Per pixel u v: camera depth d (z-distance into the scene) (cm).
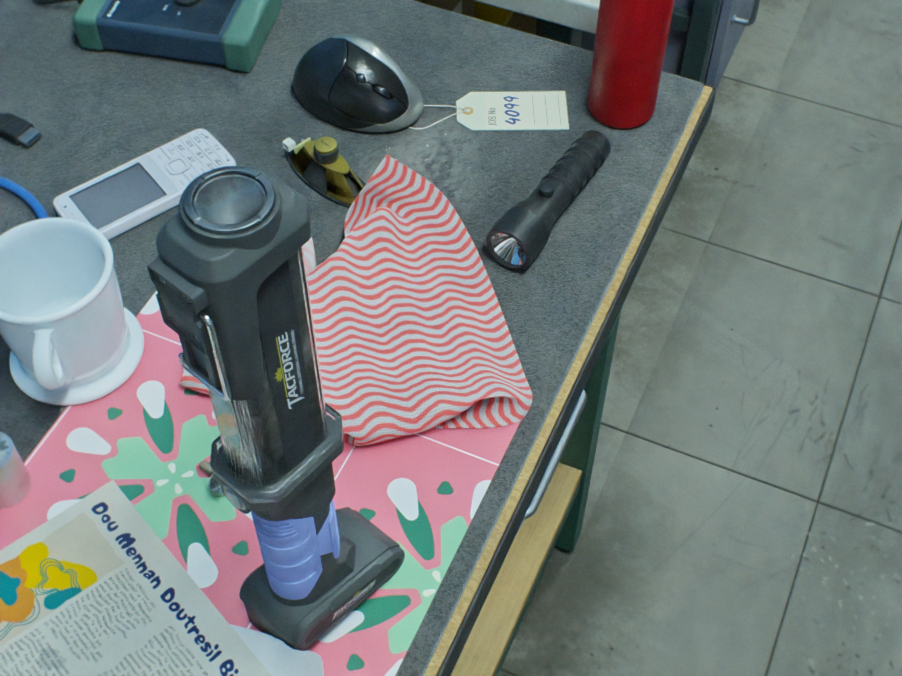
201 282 44.9
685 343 185.9
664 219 201.6
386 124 96.8
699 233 199.7
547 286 88.5
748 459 173.4
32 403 82.1
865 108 218.3
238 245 44.9
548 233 88.6
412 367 82.3
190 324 47.0
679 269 195.0
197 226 44.8
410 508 77.2
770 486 170.7
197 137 96.1
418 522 76.6
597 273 89.3
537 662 155.0
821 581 162.0
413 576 74.3
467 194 94.1
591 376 131.8
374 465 79.1
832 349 185.4
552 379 83.5
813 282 193.4
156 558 74.9
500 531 77.7
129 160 96.2
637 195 94.1
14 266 80.9
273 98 100.6
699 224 200.9
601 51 93.8
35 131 97.0
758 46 228.6
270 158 96.4
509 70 102.9
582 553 164.3
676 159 98.2
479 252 90.5
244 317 46.9
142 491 77.9
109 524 76.4
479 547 75.8
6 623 72.2
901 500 169.5
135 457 79.4
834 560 163.8
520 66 103.2
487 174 95.4
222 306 45.9
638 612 159.2
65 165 95.8
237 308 46.3
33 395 81.8
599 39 93.4
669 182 96.5
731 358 184.3
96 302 76.9
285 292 49.0
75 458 79.3
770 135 213.9
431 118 99.3
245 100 100.5
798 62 225.8
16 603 73.0
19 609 72.8
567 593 160.8
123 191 92.7
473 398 79.3
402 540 75.8
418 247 90.3
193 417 81.3
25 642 71.5
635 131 98.4
